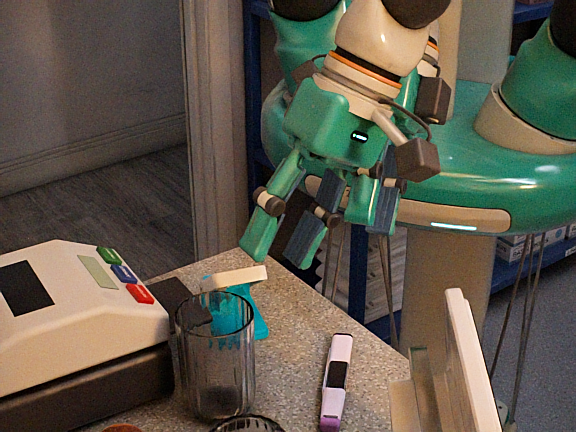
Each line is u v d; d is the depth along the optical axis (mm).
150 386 750
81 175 3183
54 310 685
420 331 1588
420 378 566
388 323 2177
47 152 3092
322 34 1158
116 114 3207
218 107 2092
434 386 558
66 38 2960
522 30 2664
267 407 762
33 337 665
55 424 713
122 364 727
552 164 1061
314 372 804
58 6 2892
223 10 1984
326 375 782
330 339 848
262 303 902
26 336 662
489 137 1112
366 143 678
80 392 712
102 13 3002
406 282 1565
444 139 1122
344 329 862
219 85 2066
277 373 803
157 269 2624
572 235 2519
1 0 2763
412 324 1591
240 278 810
